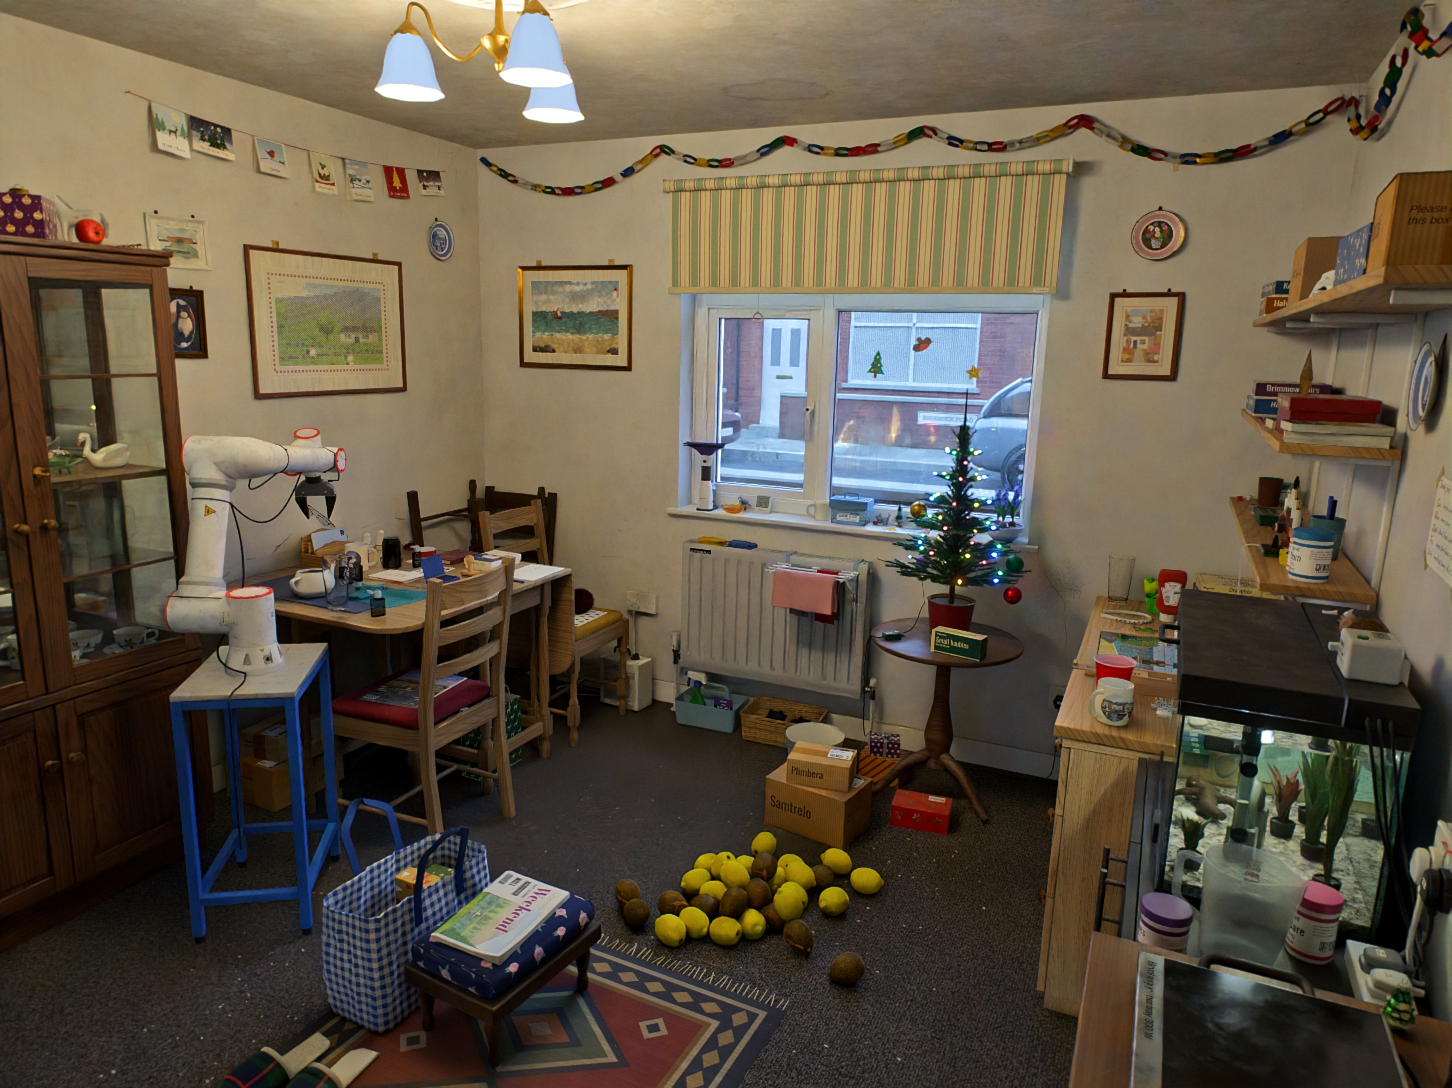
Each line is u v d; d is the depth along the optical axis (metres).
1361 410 2.009
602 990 2.400
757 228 3.706
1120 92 3.066
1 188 2.587
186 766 2.449
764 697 4.091
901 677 3.847
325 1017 2.282
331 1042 2.202
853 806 3.125
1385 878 1.432
